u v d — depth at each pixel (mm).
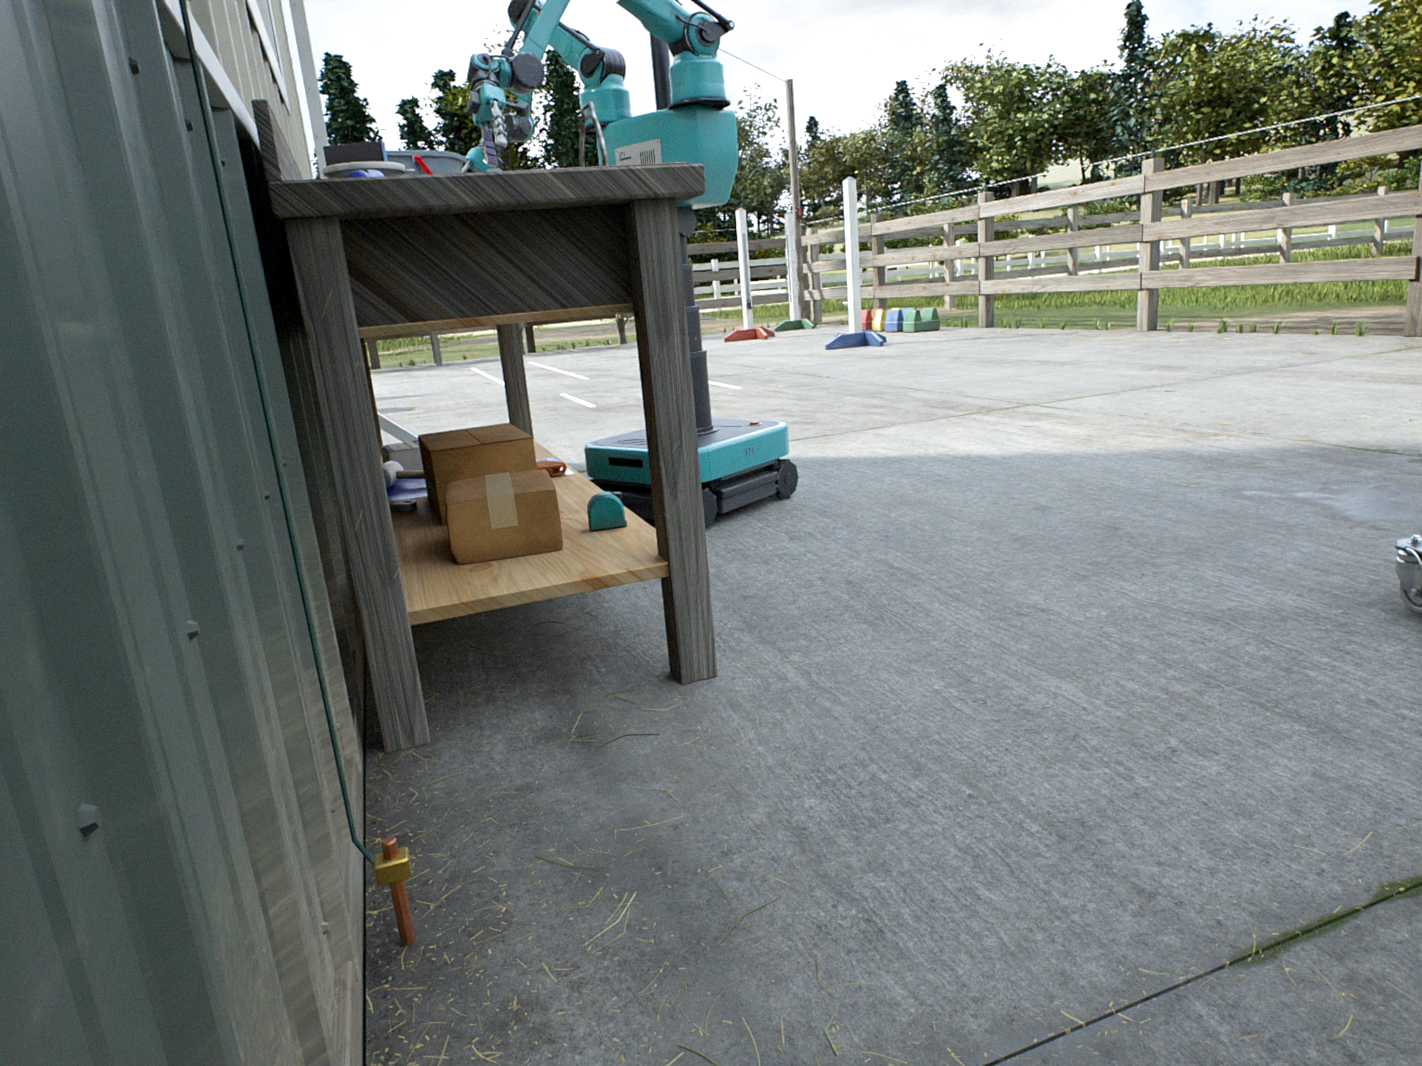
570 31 2586
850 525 2526
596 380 7483
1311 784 1156
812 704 1489
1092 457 3106
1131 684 1463
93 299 468
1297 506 2343
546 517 1663
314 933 809
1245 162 6496
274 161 1199
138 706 374
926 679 1543
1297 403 3773
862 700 1488
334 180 1228
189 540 565
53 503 342
